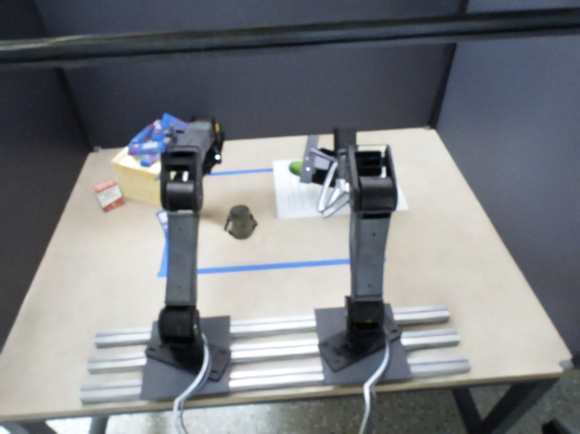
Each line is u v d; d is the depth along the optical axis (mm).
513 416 1133
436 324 1016
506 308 1041
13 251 1077
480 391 1659
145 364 931
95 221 1320
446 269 1135
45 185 1255
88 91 1436
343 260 1170
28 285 1132
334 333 969
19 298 1088
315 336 1005
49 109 1310
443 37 384
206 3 1265
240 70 1418
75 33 1301
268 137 1613
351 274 865
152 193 1320
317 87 1480
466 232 1229
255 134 1600
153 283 1137
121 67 1385
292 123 1576
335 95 1506
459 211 1293
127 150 1346
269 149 1565
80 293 1122
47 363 981
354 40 382
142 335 990
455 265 1143
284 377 905
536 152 1019
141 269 1173
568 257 934
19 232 1108
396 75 1467
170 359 927
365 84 1484
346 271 1142
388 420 1594
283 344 960
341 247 1205
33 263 1163
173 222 863
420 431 1562
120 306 1087
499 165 1184
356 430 1573
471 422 1370
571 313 937
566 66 900
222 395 912
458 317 1028
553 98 947
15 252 1085
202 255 1202
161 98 1472
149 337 986
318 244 1216
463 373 924
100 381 944
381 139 1585
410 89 1509
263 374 911
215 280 1136
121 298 1105
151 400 910
